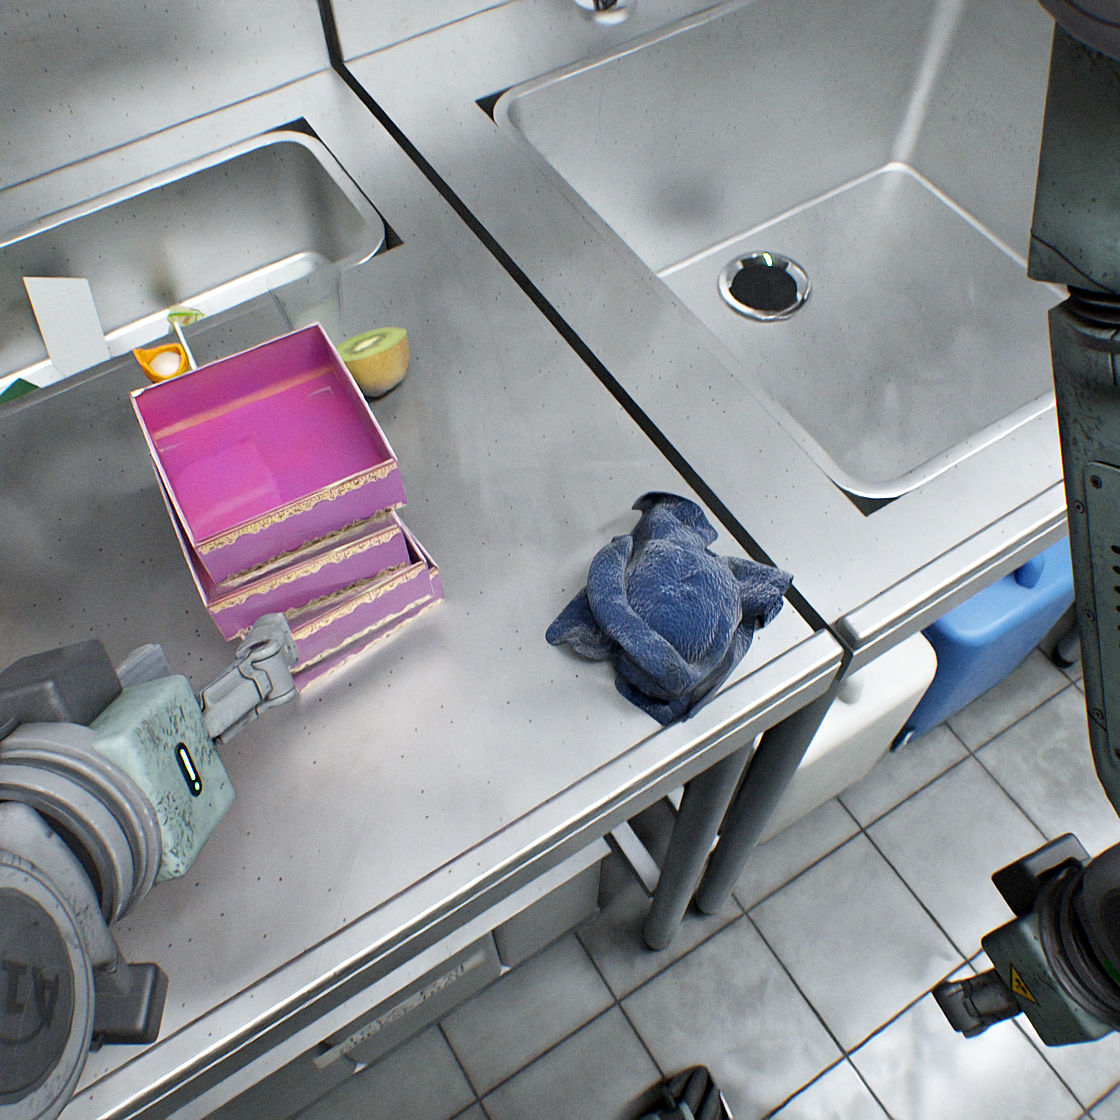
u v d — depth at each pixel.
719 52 0.991
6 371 0.885
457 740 0.597
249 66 0.874
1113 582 0.320
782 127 1.121
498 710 0.606
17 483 0.690
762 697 0.591
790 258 1.190
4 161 0.821
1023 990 0.464
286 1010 0.512
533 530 0.670
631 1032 1.297
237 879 0.557
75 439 0.708
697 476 0.694
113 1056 0.513
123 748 0.318
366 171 0.847
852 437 1.067
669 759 0.572
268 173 0.888
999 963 0.476
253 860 0.562
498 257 0.818
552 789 0.582
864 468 1.047
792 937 1.354
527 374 0.736
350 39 0.906
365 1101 1.258
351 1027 1.062
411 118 0.881
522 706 0.607
